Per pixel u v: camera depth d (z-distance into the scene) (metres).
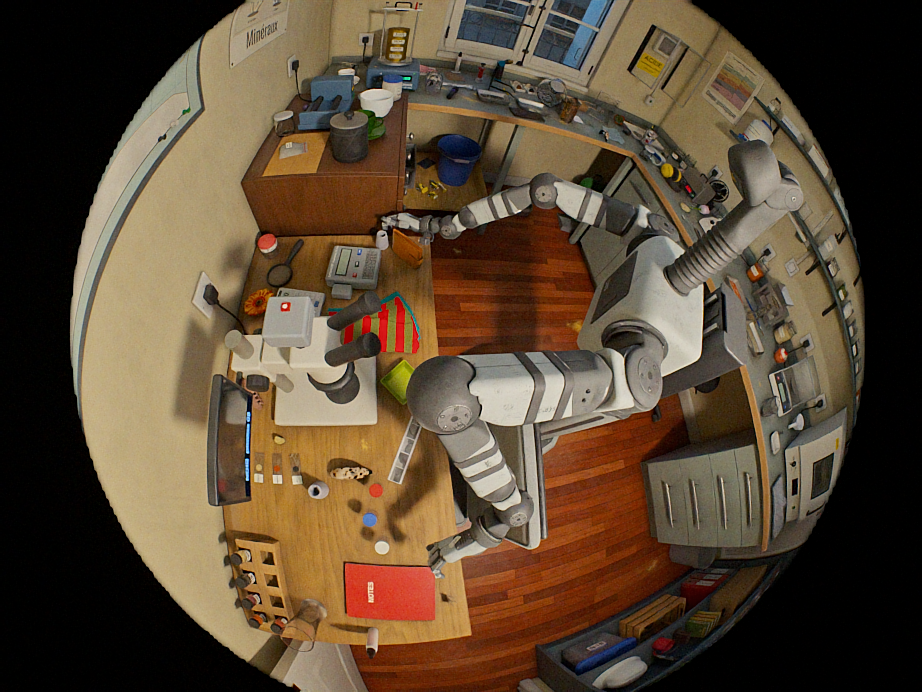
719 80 1.089
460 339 1.683
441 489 0.677
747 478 0.823
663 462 1.358
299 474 0.612
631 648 0.801
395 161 0.814
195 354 0.517
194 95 0.312
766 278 1.200
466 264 1.916
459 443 0.351
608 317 0.526
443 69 1.402
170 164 0.338
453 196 1.855
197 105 0.342
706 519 1.008
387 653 0.883
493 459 0.386
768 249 1.141
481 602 1.109
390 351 0.783
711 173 1.457
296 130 0.806
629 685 0.497
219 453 0.293
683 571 1.308
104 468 0.151
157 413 0.358
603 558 1.304
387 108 0.876
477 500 0.804
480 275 1.903
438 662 0.903
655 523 1.389
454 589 0.572
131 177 0.222
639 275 0.499
